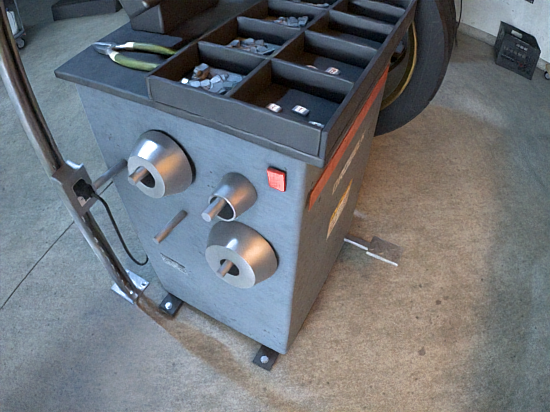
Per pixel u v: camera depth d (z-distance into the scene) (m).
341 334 1.137
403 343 1.108
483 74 2.221
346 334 1.137
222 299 0.968
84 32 2.668
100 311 1.175
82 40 2.560
